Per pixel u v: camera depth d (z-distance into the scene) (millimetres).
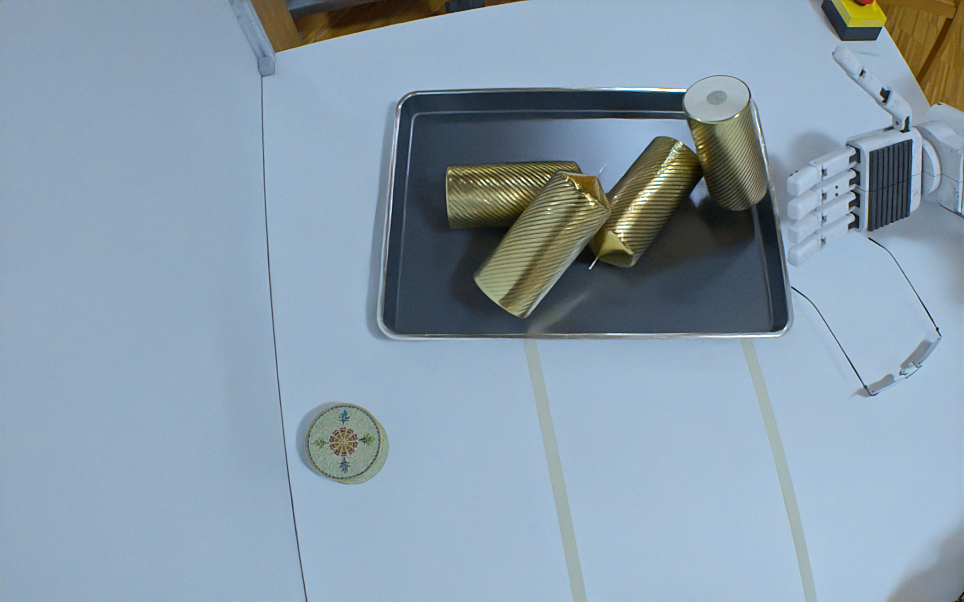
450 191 699
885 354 671
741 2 852
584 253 735
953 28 1312
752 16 842
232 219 661
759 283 709
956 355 661
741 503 633
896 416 646
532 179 696
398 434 683
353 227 767
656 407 673
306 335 726
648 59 823
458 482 662
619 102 787
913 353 668
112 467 355
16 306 291
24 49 308
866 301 693
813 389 665
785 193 745
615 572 621
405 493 662
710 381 678
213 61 667
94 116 400
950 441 628
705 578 611
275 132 823
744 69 810
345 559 642
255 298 691
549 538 637
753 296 705
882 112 778
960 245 707
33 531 262
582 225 639
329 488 668
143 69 487
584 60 828
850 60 436
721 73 810
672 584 612
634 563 622
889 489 620
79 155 376
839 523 615
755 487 637
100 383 363
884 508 614
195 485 461
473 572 631
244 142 742
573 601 614
